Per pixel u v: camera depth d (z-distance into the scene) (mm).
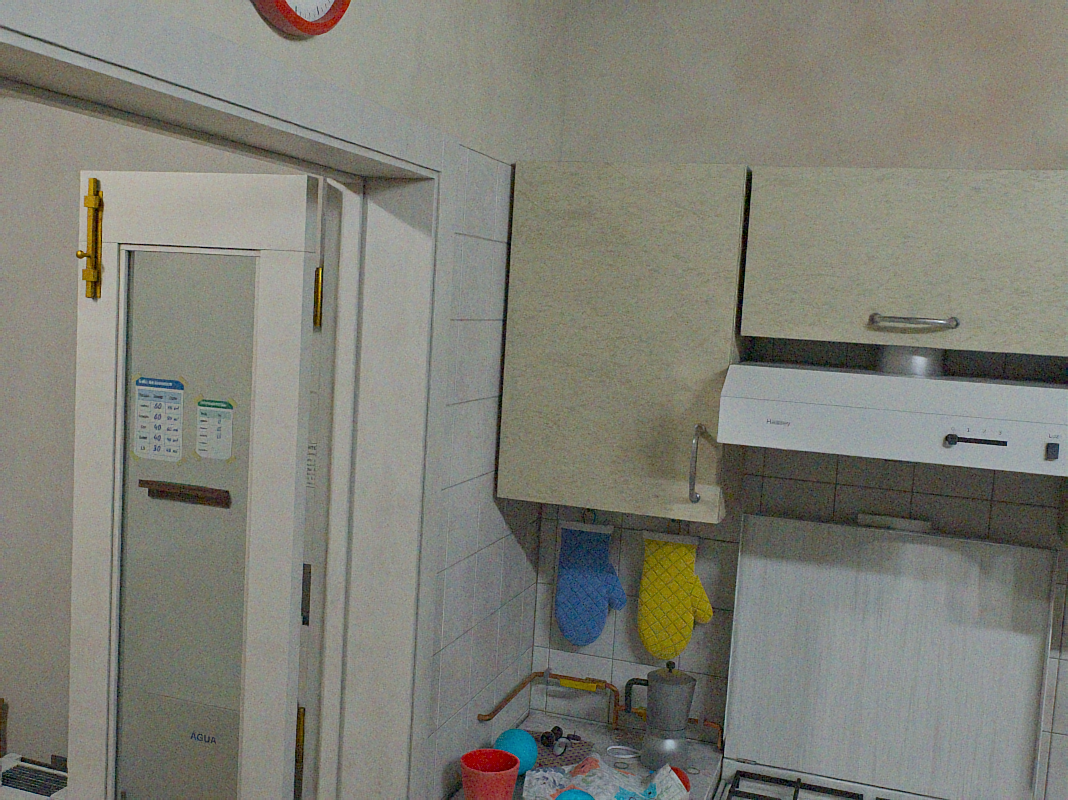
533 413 2067
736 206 1917
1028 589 2065
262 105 1251
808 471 2231
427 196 1744
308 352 1811
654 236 1969
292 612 1833
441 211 1757
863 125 2152
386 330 1784
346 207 1781
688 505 1980
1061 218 1767
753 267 1934
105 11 998
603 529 2331
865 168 1861
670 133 2278
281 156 1540
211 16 1157
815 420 1751
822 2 2162
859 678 2168
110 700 1969
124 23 1023
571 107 2345
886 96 2134
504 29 1969
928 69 2106
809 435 1755
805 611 2200
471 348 1948
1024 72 2051
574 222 2016
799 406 1757
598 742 2302
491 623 2176
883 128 2140
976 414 1676
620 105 2309
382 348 1788
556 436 2055
